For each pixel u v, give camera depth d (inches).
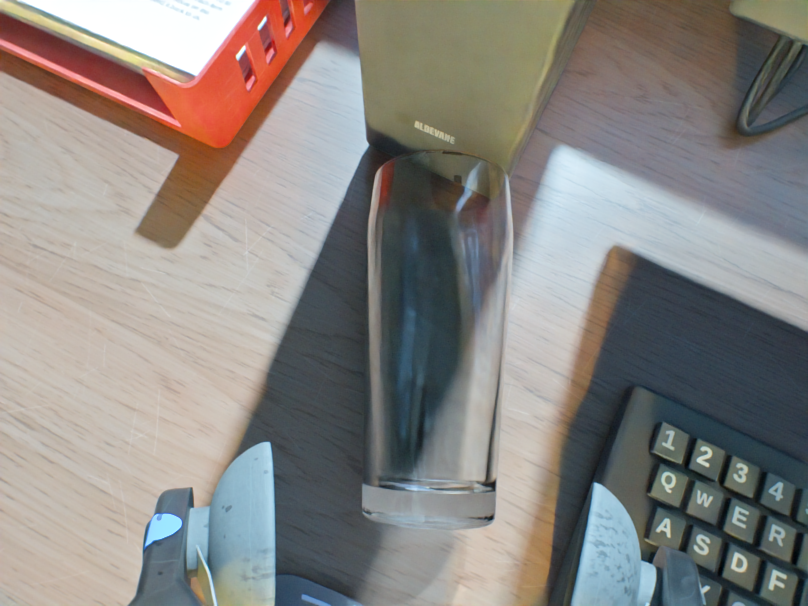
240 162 13.22
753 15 9.87
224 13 13.22
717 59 14.85
